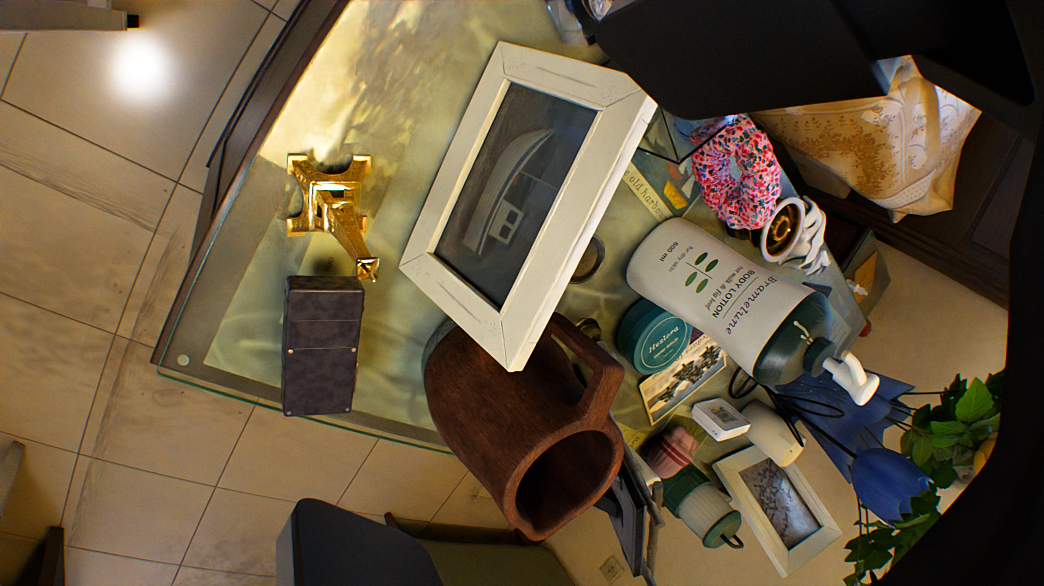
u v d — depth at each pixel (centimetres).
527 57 34.1
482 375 39.4
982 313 122.4
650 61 6.9
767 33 5.1
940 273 135.5
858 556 66.1
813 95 5.5
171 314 36.4
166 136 90.5
